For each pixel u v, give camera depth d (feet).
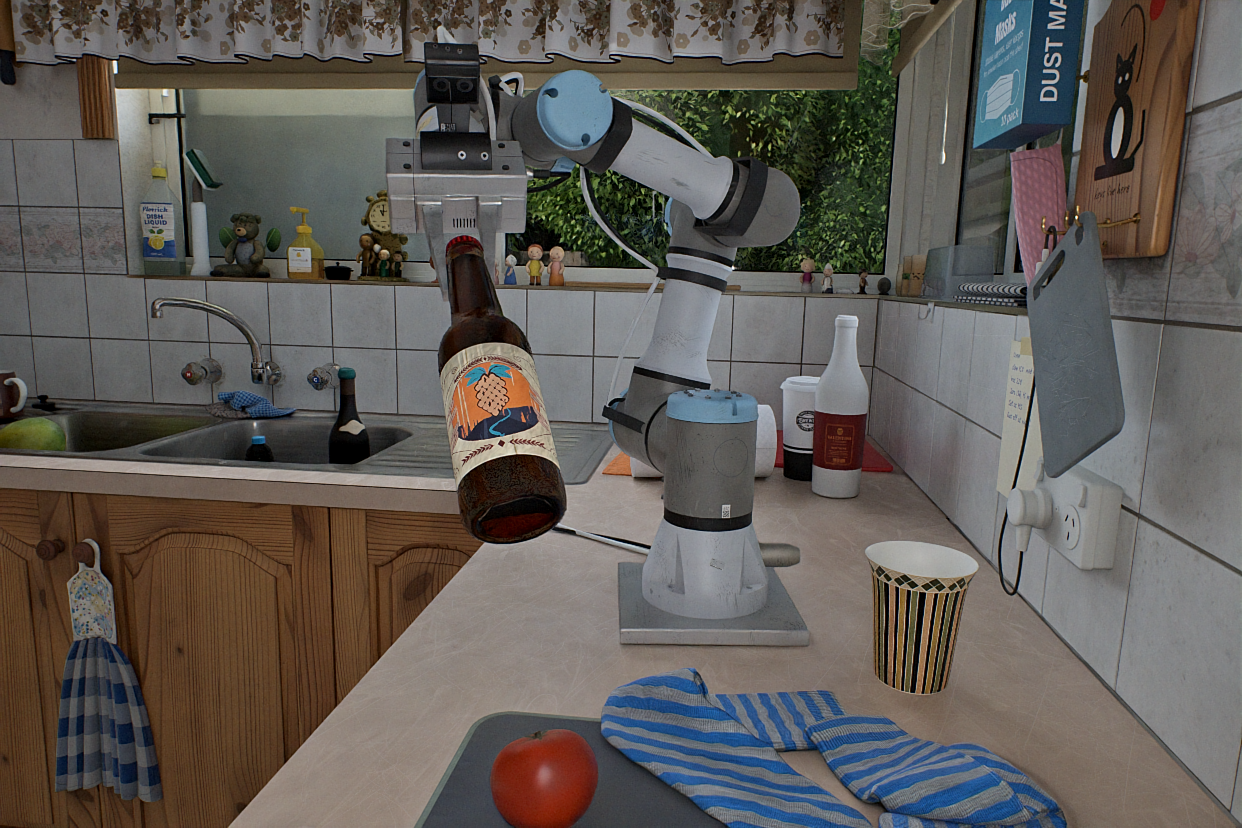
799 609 2.720
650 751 1.822
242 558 4.361
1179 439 1.943
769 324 5.798
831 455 4.092
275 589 4.371
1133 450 2.153
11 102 6.187
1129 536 2.156
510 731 1.929
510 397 1.541
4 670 4.647
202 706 4.537
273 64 5.857
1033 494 2.479
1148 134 2.052
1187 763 1.855
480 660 2.304
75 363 6.457
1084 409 2.033
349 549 4.281
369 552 4.272
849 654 2.400
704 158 2.487
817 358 5.798
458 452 1.507
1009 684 2.243
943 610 2.111
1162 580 1.989
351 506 4.176
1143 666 2.058
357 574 4.299
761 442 4.305
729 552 2.521
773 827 1.584
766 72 5.454
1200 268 1.887
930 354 4.255
